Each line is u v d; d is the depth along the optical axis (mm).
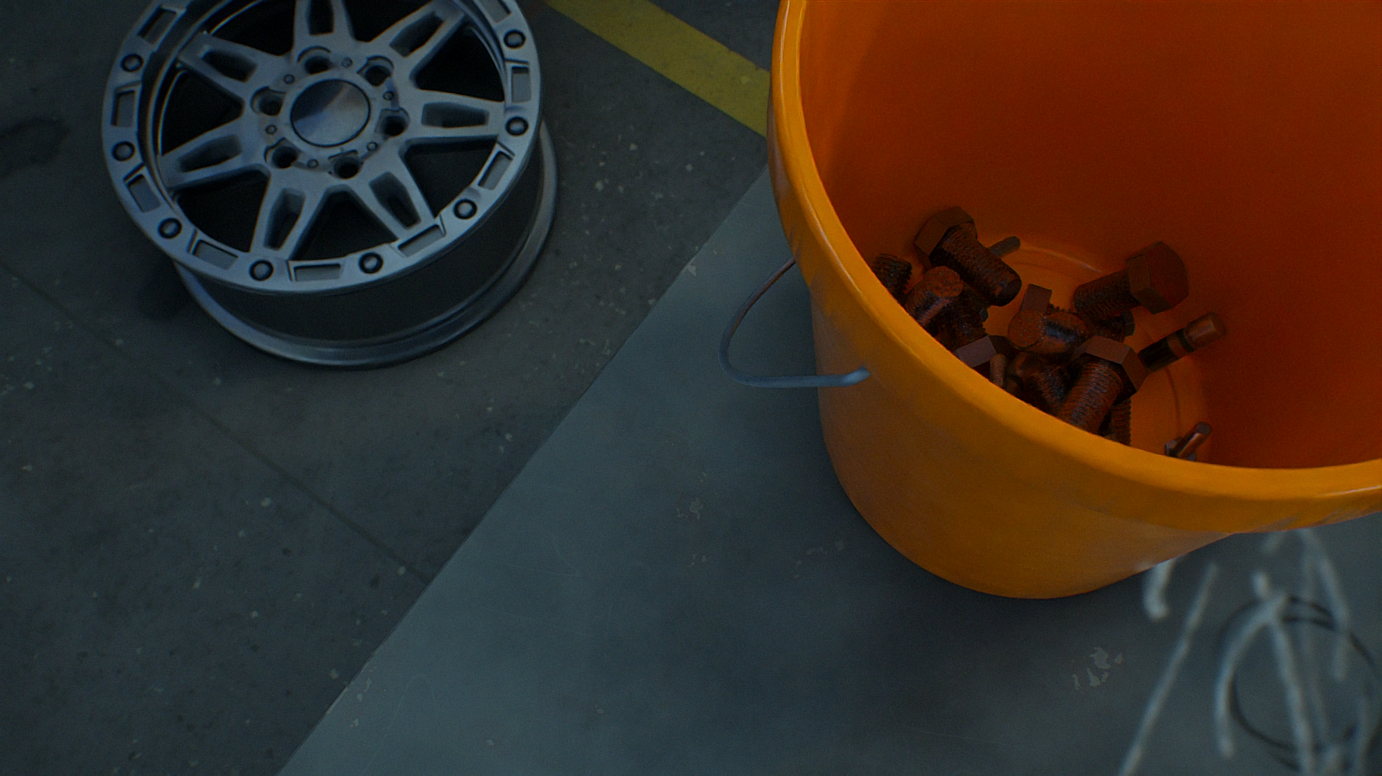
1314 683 616
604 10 1757
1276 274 594
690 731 608
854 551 639
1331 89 528
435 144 1493
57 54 1733
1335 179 545
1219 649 622
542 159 1628
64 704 1432
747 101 1706
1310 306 574
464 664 619
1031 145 630
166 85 1521
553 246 1632
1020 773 602
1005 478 435
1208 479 361
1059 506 439
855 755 604
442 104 1504
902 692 615
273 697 1435
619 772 602
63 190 1660
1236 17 536
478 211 1415
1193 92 575
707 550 639
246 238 1635
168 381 1567
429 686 615
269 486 1520
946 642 623
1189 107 583
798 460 655
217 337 1587
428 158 1676
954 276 629
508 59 1486
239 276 1387
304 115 1500
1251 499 362
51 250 1630
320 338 1533
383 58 1528
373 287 1395
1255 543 640
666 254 1628
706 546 639
